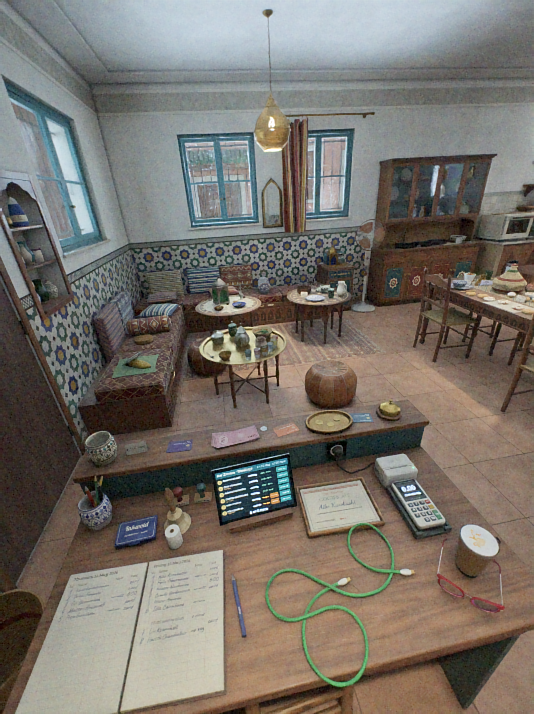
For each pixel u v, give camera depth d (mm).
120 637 705
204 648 679
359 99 4031
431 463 1119
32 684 642
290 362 3451
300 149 4123
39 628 739
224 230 4478
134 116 3734
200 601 760
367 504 970
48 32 2484
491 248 4806
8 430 1615
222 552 863
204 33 2688
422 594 758
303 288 4015
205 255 4587
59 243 2394
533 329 2161
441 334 3131
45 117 2556
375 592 762
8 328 1712
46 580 1549
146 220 4255
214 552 864
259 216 4471
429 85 4088
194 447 1069
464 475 1975
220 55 3108
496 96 4278
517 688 1128
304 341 3934
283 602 759
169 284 4577
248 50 3040
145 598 772
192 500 1035
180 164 4030
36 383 1898
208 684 628
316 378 2605
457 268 4882
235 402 2728
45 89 2484
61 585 822
